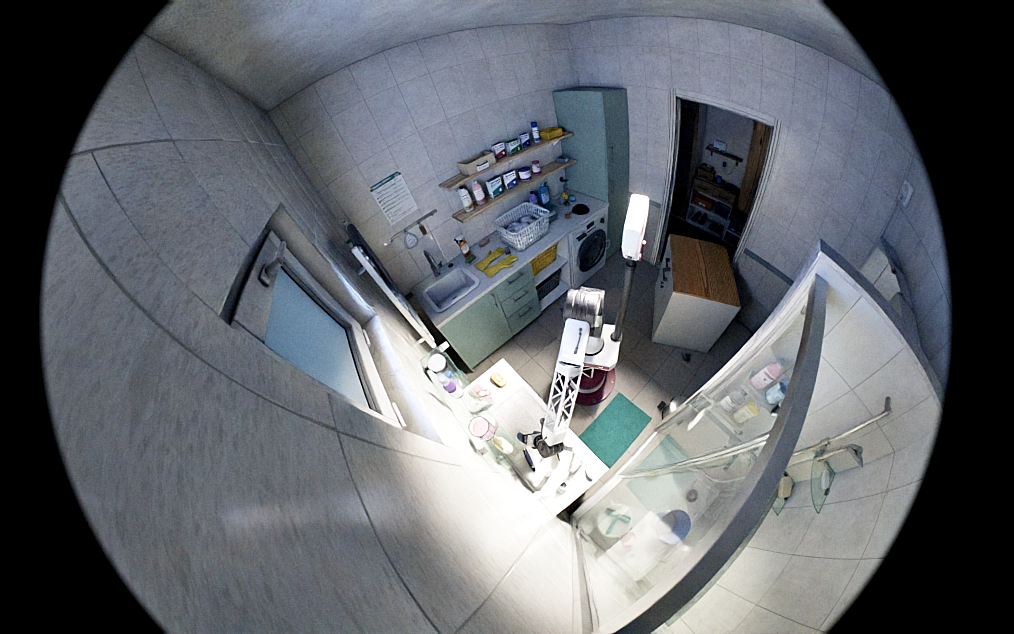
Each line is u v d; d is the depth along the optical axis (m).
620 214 2.573
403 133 1.429
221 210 0.203
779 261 1.278
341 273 0.780
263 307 0.324
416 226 1.951
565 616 0.231
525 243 2.112
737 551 0.541
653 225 2.434
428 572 0.169
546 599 0.259
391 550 0.162
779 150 0.779
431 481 0.361
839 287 0.246
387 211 1.727
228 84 0.261
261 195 0.375
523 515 0.629
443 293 2.306
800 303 0.381
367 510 0.185
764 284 1.534
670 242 1.938
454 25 0.896
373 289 1.269
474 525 0.346
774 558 0.283
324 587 0.077
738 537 0.159
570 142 2.112
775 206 1.079
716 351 1.964
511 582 0.253
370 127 1.272
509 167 2.100
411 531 0.212
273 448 0.137
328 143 1.173
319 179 1.281
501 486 0.713
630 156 2.071
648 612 0.144
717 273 1.613
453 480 0.442
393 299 1.286
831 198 0.558
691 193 2.694
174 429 0.058
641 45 1.044
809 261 0.343
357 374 0.632
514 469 1.192
